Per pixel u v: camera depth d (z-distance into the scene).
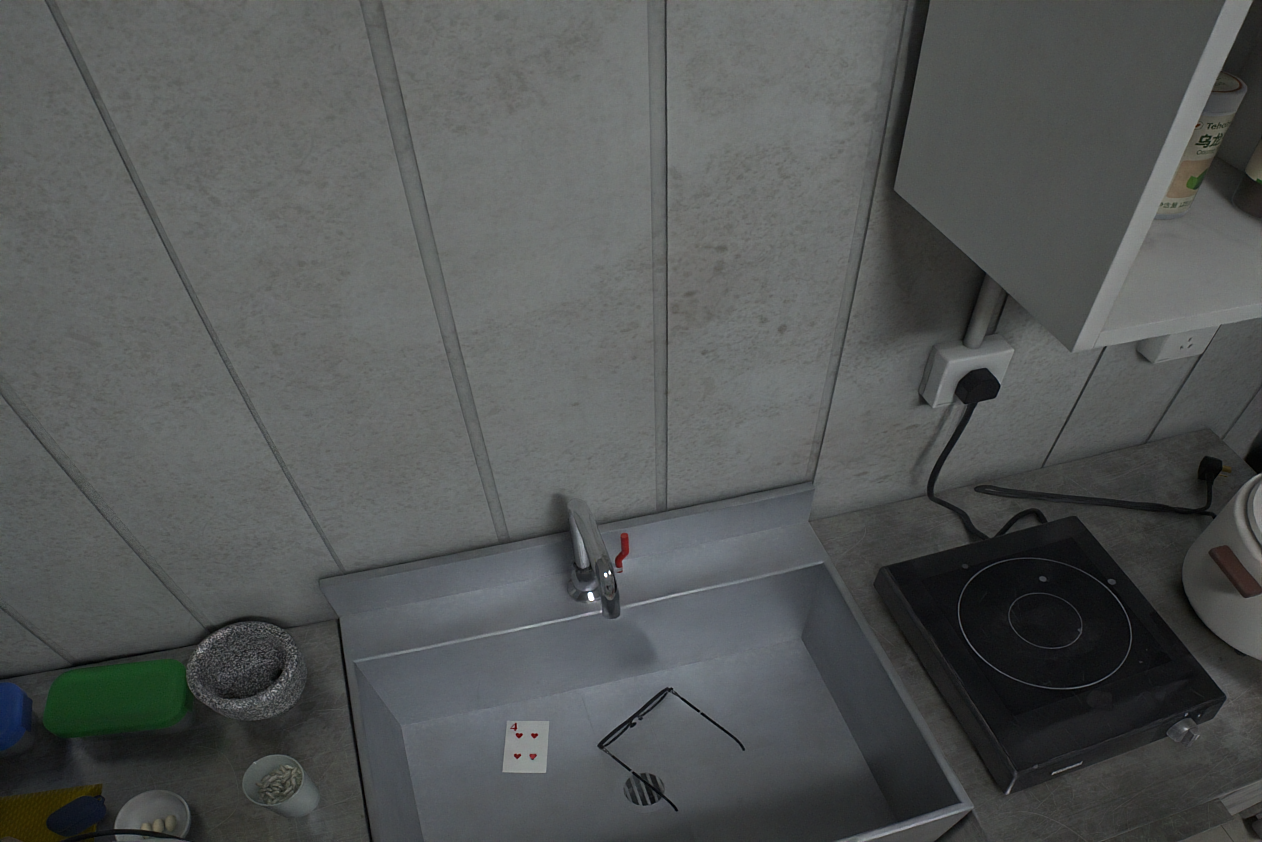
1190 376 1.201
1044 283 0.602
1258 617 0.959
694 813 1.113
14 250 0.615
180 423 0.796
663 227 0.771
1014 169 0.595
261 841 0.897
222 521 0.919
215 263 0.676
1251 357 1.208
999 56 0.570
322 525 0.967
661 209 0.755
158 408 0.775
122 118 0.563
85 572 0.926
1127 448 1.311
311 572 1.030
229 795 0.937
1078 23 0.490
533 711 1.231
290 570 1.017
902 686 0.999
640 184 0.724
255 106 0.585
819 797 1.124
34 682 1.041
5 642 0.988
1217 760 0.933
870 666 1.062
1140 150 0.477
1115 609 1.025
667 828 1.099
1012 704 0.939
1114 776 0.928
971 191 0.653
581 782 1.150
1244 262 0.650
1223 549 0.976
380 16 0.562
